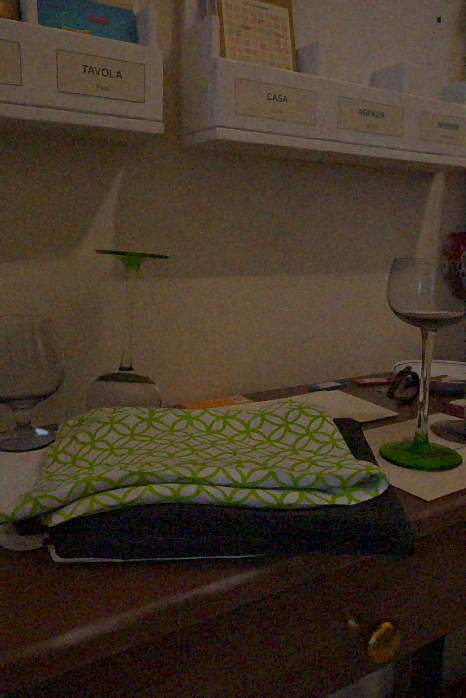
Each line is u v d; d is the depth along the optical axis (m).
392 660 0.478
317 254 0.824
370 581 0.448
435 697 1.097
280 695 0.415
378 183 0.863
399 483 0.500
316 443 0.501
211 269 0.737
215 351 0.759
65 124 0.552
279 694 0.414
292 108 0.668
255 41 0.678
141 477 0.382
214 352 0.759
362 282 0.878
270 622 0.399
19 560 0.379
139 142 0.662
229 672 0.386
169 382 0.731
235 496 0.386
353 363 0.894
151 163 0.673
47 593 0.344
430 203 0.928
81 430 0.528
